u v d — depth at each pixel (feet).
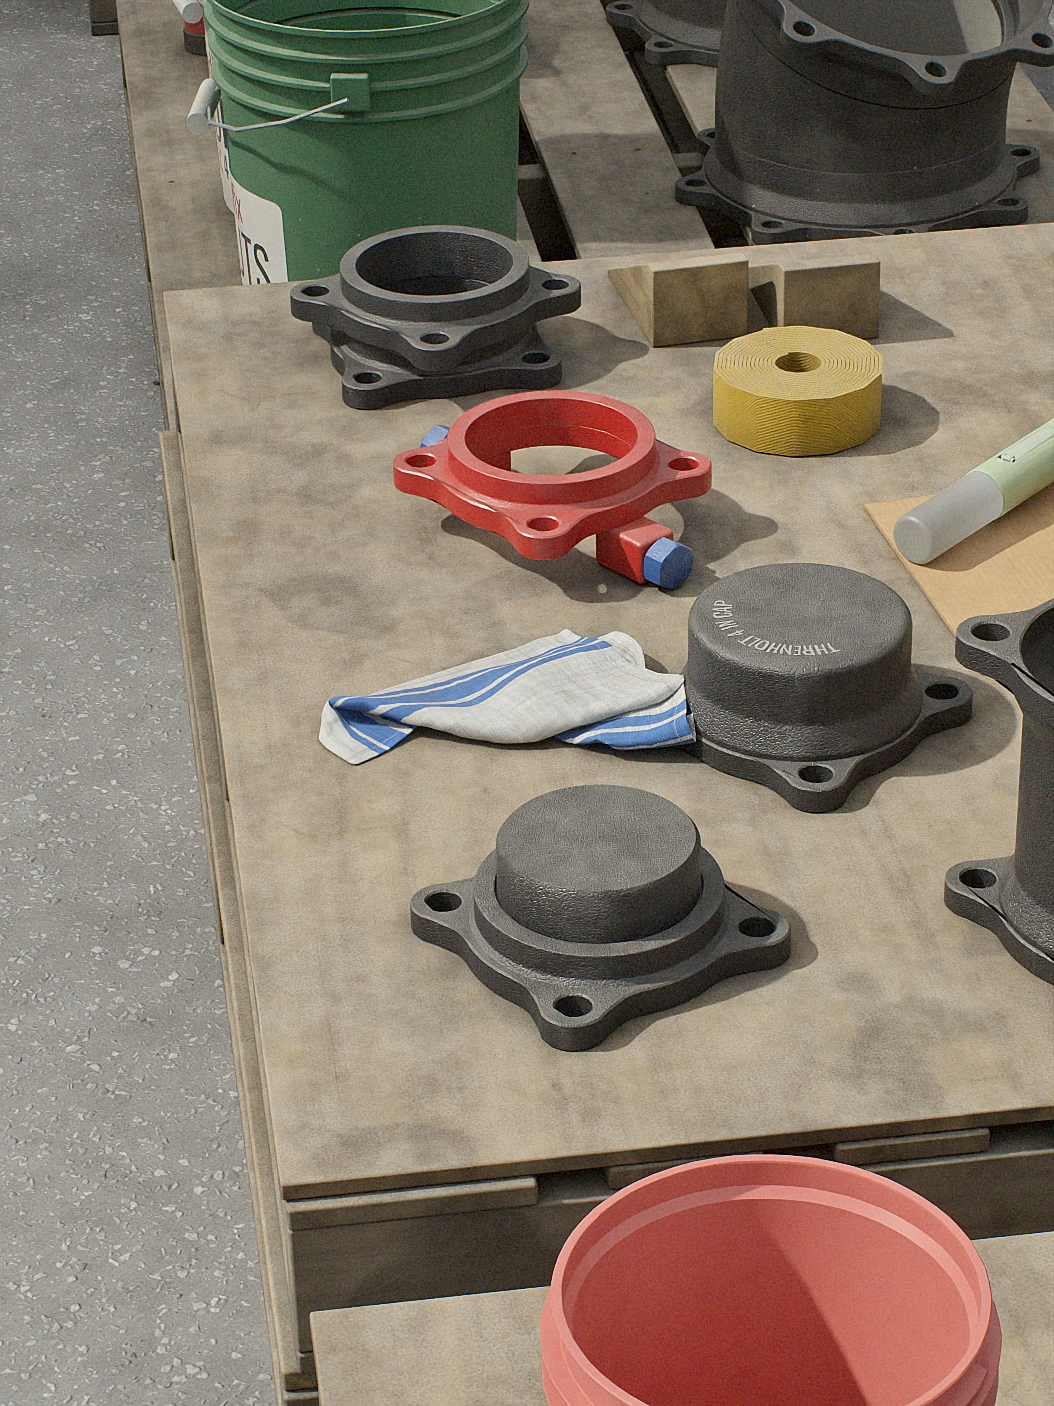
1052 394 9.171
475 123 10.862
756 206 12.187
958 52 12.555
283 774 7.671
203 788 9.109
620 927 6.860
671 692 7.745
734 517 8.633
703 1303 4.888
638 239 12.168
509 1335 5.498
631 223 12.287
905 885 7.252
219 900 8.076
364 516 8.680
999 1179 6.671
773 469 8.845
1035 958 6.950
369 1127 6.605
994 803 7.509
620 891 6.827
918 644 8.088
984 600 8.229
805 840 7.403
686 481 8.450
